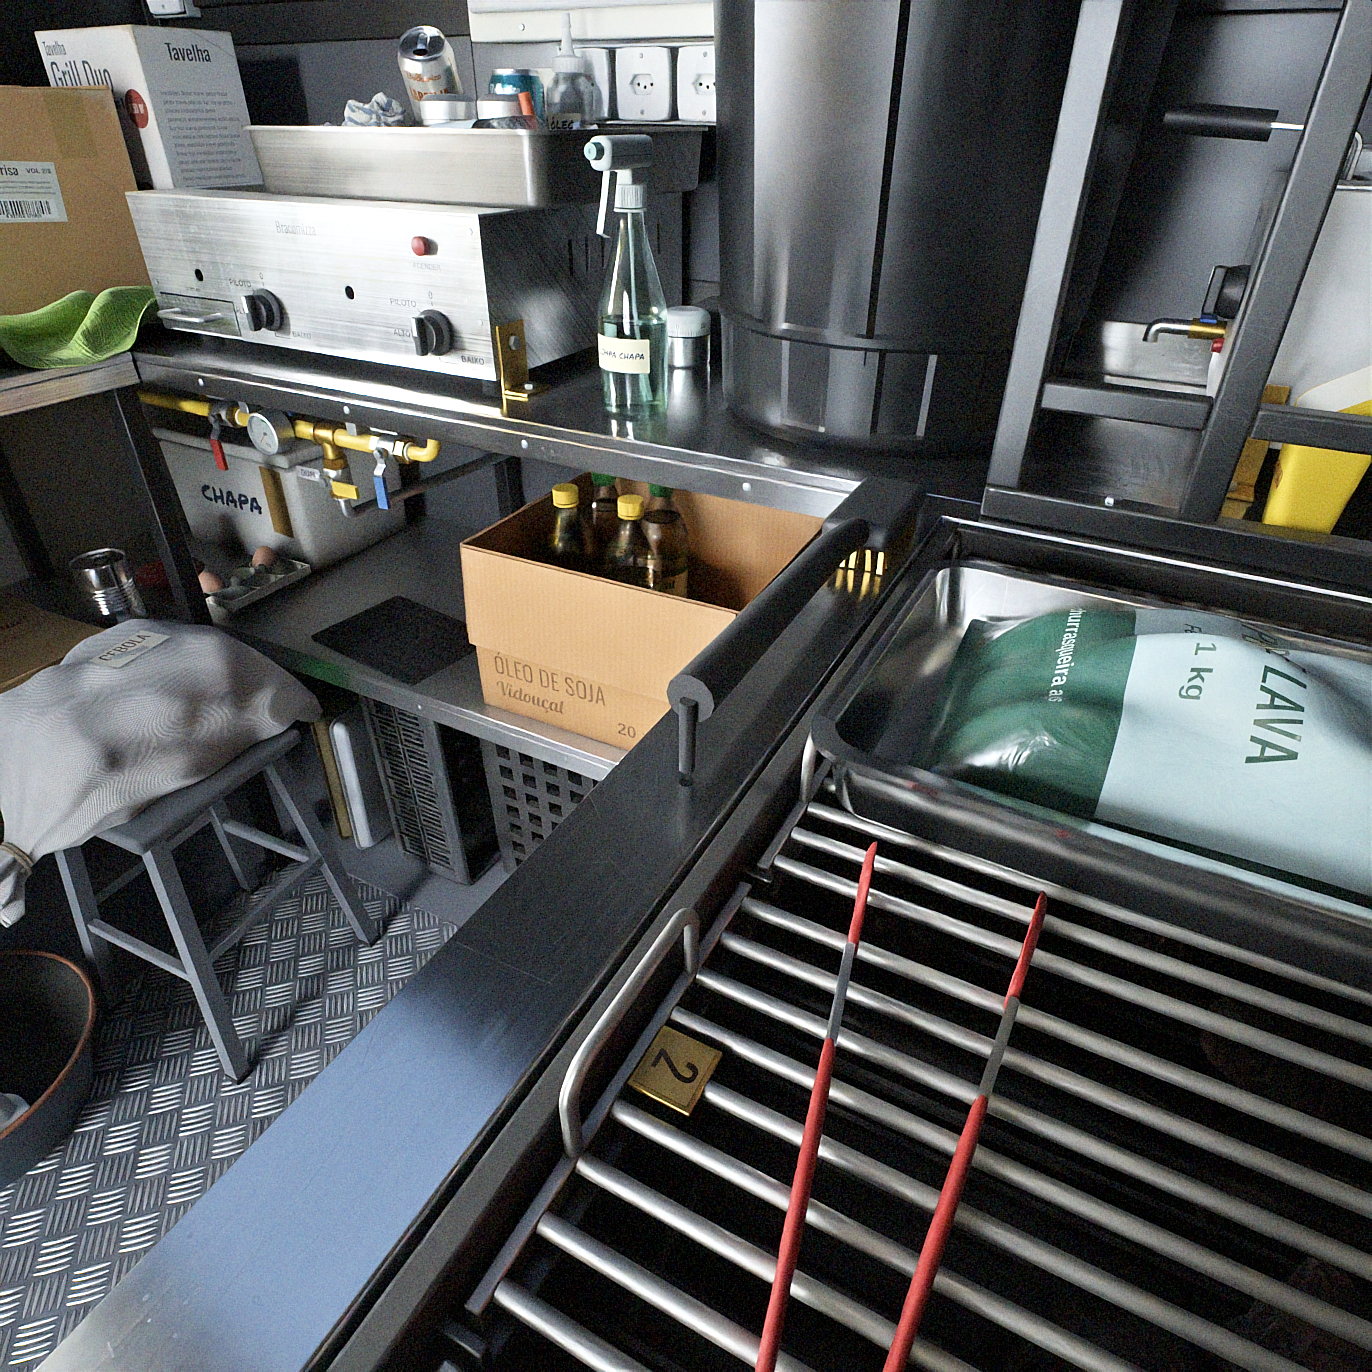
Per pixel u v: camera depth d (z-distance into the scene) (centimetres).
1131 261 99.2
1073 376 103.8
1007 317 71.3
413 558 157.3
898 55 60.5
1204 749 35.6
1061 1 58.8
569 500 112.5
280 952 143.0
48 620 131.2
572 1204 27.4
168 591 145.9
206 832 166.3
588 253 102.2
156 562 151.8
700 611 93.9
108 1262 104.0
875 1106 29.0
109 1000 131.7
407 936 146.0
